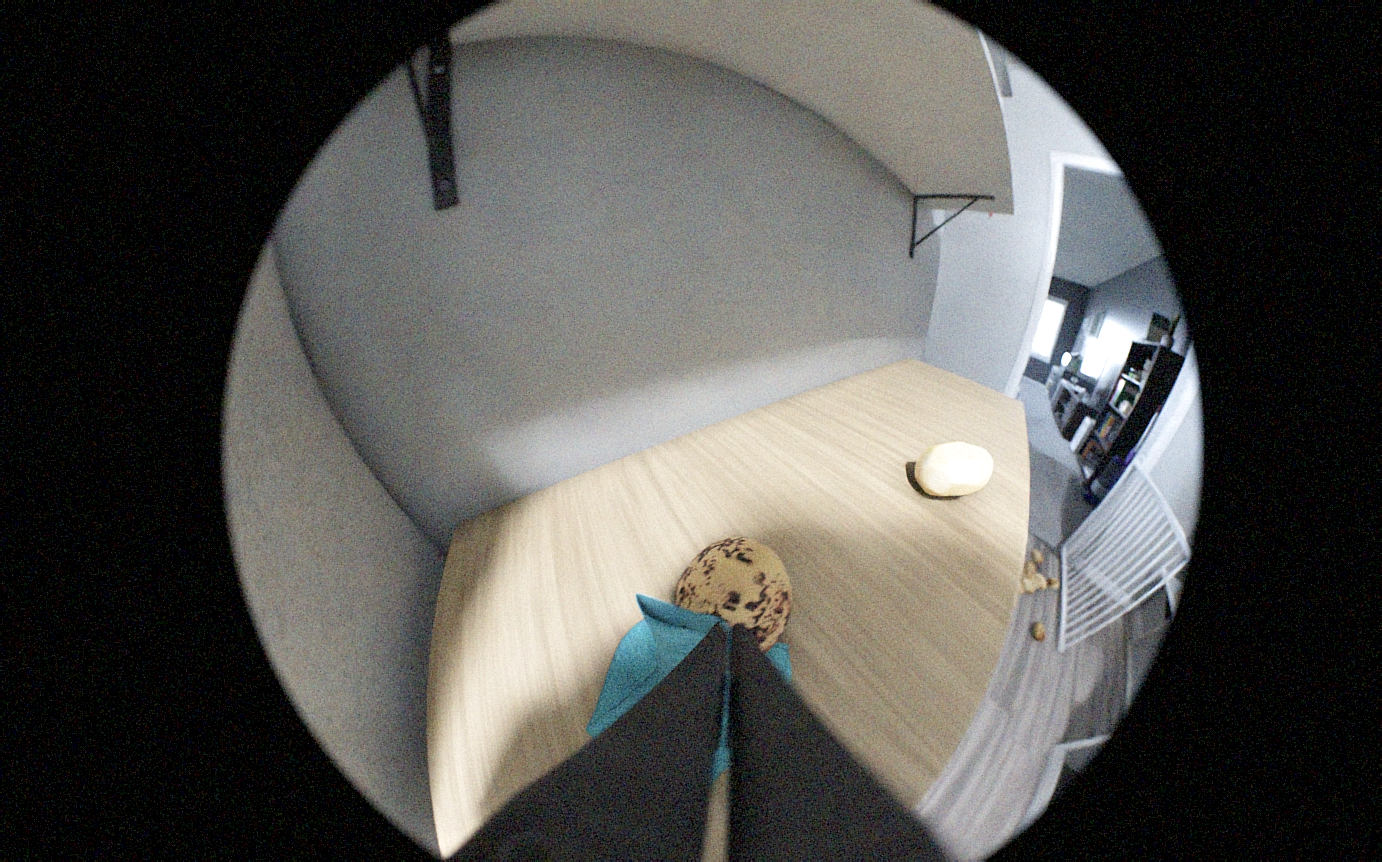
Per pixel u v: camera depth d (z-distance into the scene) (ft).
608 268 0.664
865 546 0.604
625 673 0.387
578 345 0.736
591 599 0.531
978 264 2.532
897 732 0.237
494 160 0.310
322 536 0.189
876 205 1.057
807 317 1.217
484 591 0.509
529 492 0.859
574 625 0.471
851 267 1.208
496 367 0.614
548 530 0.713
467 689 0.288
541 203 0.454
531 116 0.279
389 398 0.426
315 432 0.215
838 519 0.694
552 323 0.656
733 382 1.166
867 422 1.151
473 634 0.402
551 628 0.457
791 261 0.994
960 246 2.646
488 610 0.466
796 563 0.594
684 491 0.846
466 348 0.534
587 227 0.562
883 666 0.351
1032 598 1.940
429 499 0.614
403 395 0.455
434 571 0.581
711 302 0.912
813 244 1.001
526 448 0.784
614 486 0.883
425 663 0.341
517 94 0.213
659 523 0.735
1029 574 2.160
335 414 0.303
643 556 0.640
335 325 0.229
